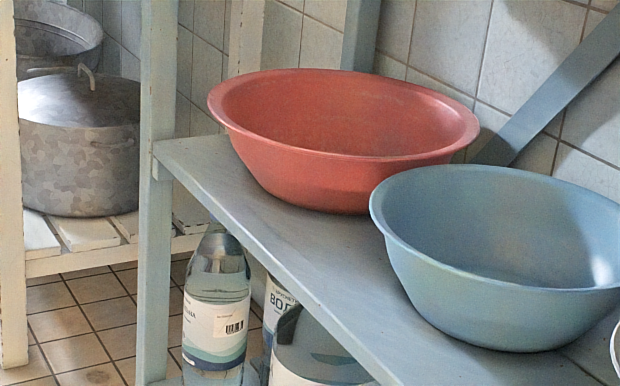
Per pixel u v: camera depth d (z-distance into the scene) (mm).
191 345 1200
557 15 1004
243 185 1068
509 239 936
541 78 1036
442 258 923
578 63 965
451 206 933
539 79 1039
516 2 1056
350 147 1192
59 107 1533
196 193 1064
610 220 876
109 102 1564
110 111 1547
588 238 895
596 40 940
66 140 1516
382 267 914
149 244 1234
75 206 1566
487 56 1111
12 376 1507
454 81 1171
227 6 1731
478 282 726
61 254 1498
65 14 2191
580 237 902
